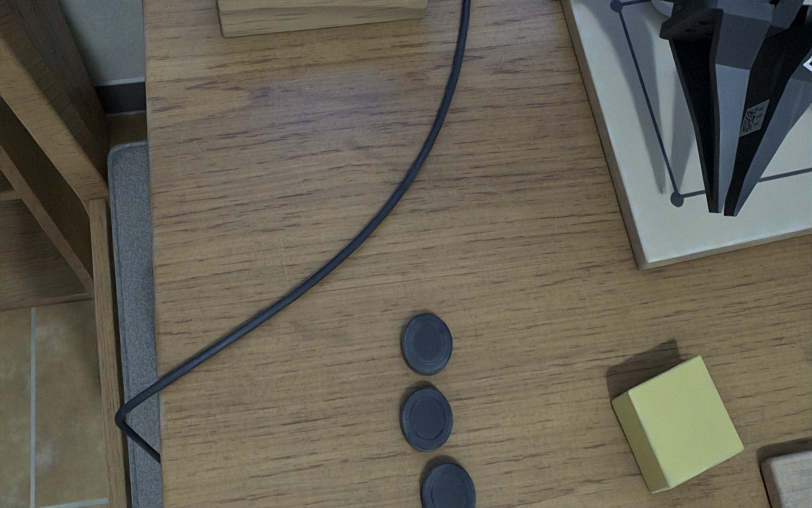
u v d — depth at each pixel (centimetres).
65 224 92.2
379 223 39.1
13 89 56.7
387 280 38.7
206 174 40.0
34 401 110.7
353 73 42.0
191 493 35.4
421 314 37.5
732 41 31.3
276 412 36.6
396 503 35.6
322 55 42.3
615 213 40.3
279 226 39.3
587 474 36.4
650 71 41.4
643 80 41.3
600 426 37.0
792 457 35.8
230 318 37.8
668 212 39.1
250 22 41.4
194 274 38.4
